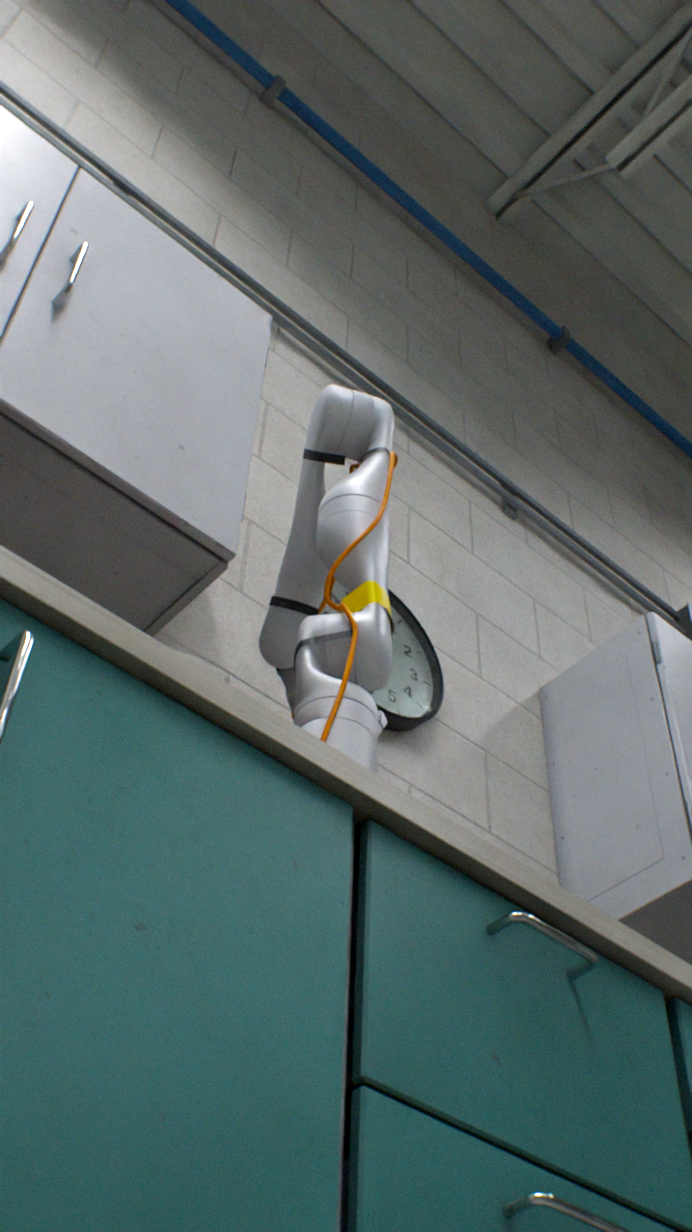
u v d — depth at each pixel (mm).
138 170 2922
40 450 1631
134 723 1033
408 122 4489
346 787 1159
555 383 4062
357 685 1458
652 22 4245
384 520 1608
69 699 999
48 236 1883
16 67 2802
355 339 3212
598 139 4510
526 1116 1092
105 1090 826
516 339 4044
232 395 1982
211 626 2160
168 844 984
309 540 1761
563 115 4455
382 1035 1029
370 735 1360
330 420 1727
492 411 3565
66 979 853
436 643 2638
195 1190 829
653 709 2491
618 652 2670
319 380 2949
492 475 3266
